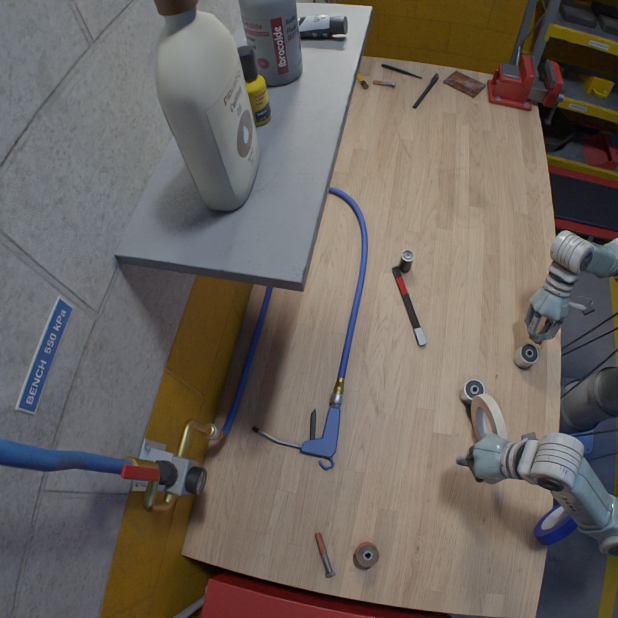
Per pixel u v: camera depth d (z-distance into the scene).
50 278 0.350
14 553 0.319
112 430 0.492
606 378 0.976
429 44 2.072
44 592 0.361
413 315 0.928
